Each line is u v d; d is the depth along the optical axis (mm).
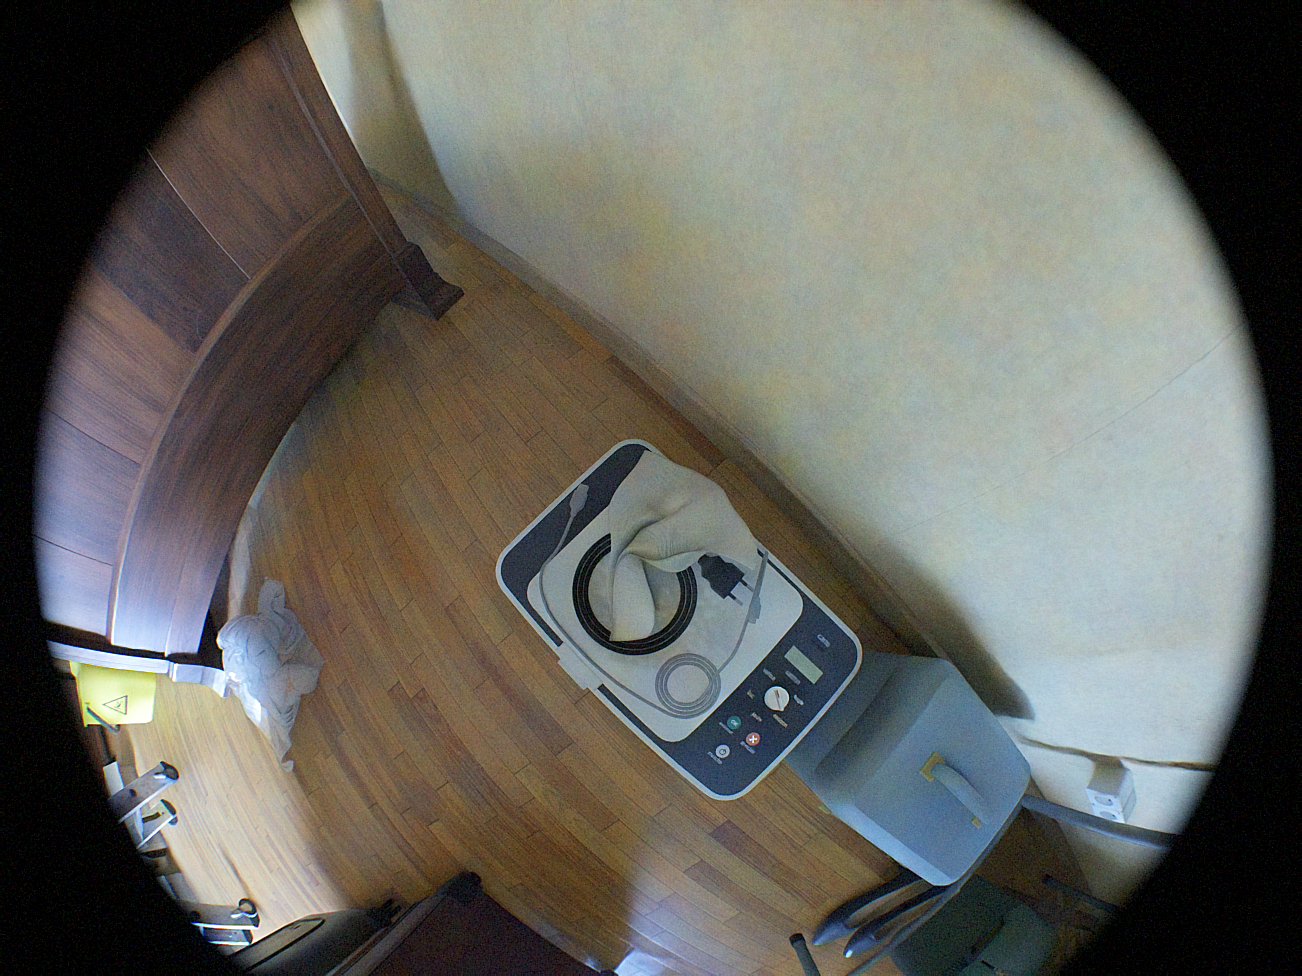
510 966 213
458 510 568
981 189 93
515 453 596
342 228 398
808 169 166
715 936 332
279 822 343
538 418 615
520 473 585
